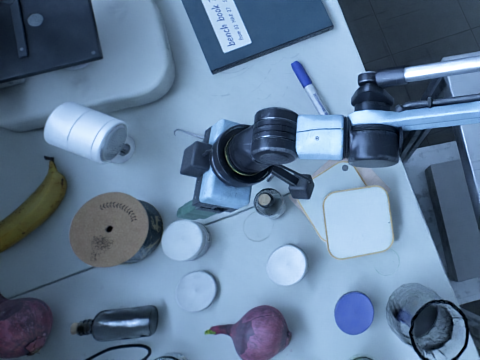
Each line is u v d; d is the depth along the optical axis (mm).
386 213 730
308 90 783
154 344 672
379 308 723
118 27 728
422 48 1831
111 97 700
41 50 610
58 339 658
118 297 681
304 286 717
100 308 675
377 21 1836
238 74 789
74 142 598
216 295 695
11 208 693
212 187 534
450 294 742
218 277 705
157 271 697
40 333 618
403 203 769
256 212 736
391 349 710
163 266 699
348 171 744
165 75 725
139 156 735
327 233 706
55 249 687
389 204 732
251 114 775
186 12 791
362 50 1797
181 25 798
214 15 796
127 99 709
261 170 530
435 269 749
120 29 727
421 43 1836
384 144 490
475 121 493
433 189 1473
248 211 735
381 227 726
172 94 766
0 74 596
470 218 1431
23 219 658
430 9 1880
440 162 1568
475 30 1881
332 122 495
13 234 655
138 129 745
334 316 670
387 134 494
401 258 746
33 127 705
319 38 825
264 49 792
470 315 1050
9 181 702
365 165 517
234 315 695
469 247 1408
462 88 792
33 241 686
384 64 1794
